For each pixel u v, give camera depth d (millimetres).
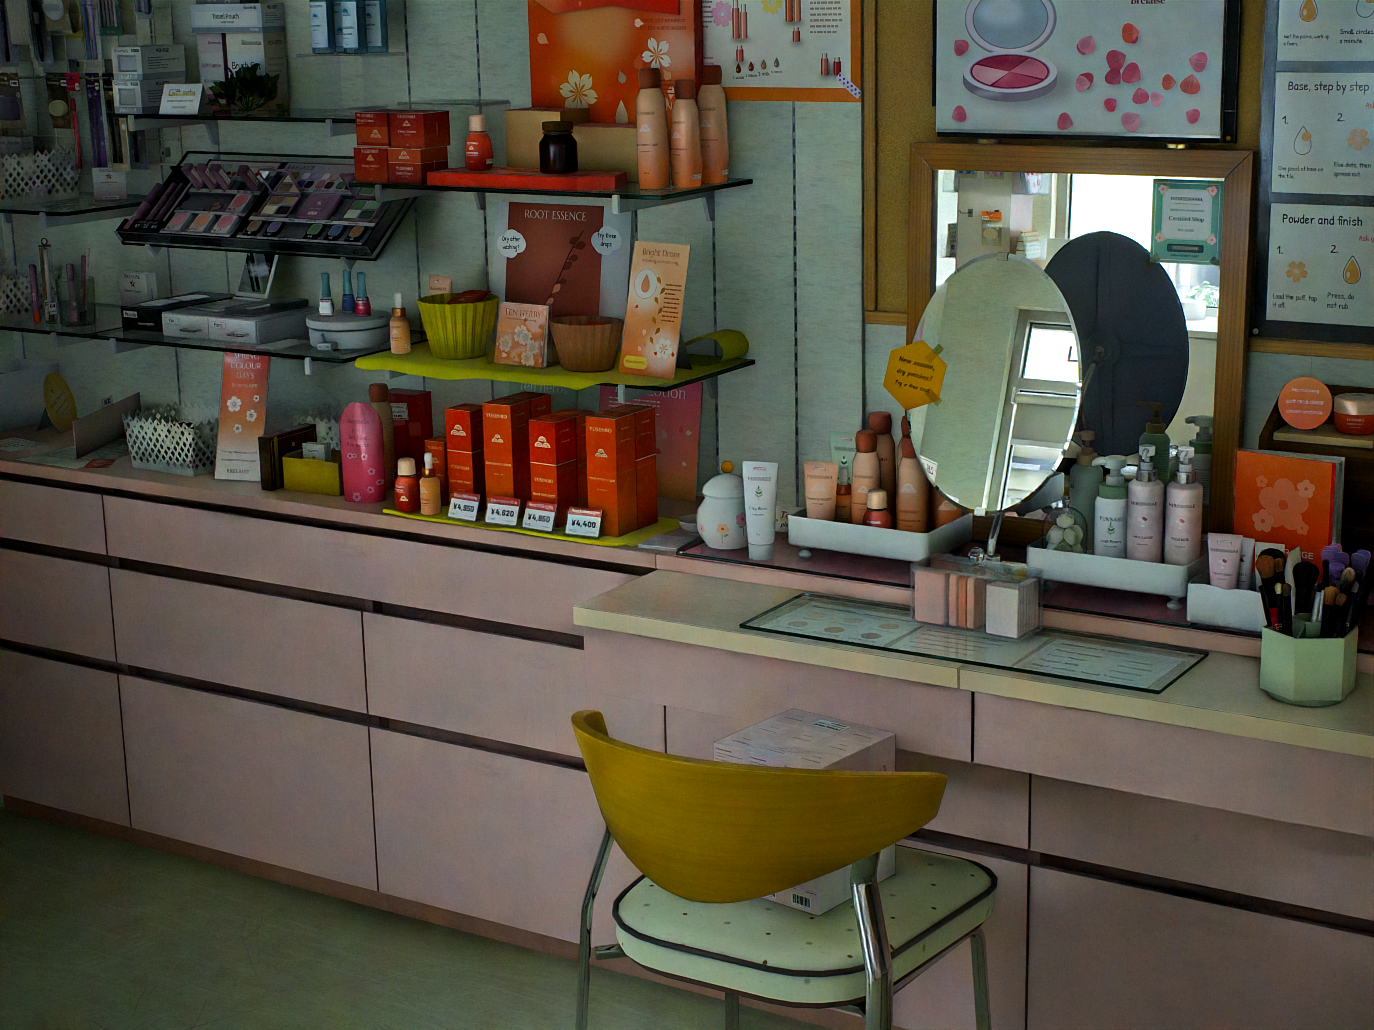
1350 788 2714
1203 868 3084
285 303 4249
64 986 3729
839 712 3093
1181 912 3117
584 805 3665
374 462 3819
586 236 3825
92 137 4344
